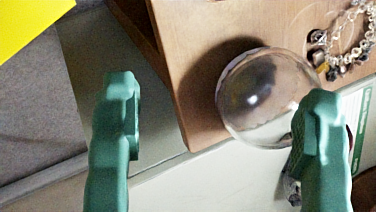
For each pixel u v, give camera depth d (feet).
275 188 1.766
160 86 1.886
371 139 1.872
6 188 3.820
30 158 3.810
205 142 1.273
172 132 1.556
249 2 1.013
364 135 1.821
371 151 1.947
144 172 1.396
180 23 0.960
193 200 1.548
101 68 2.197
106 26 2.747
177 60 1.023
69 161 3.956
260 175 1.649
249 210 1.784
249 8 1.024
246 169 1.579
